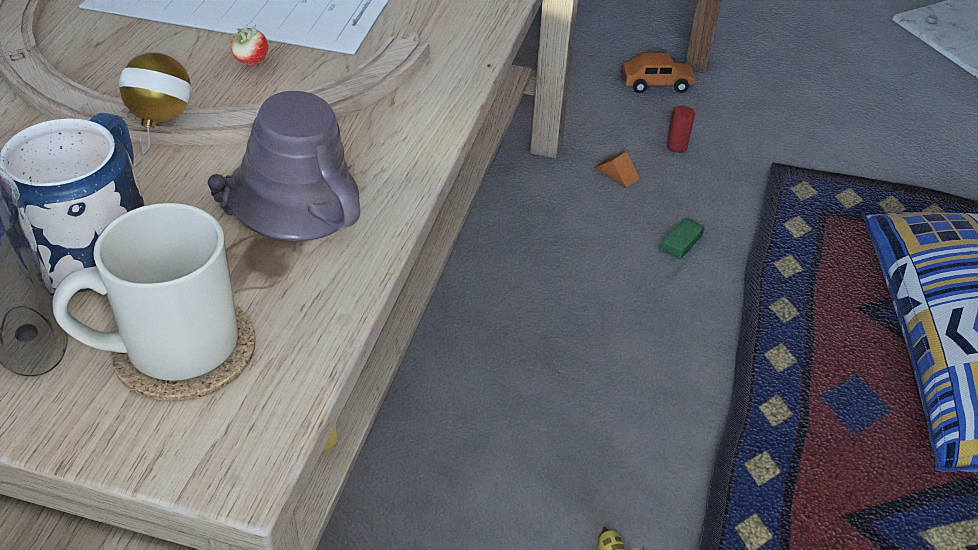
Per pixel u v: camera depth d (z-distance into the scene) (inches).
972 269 51.99
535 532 45.74
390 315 46.59
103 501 26.47
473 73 40.07
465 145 37.28
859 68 73.86
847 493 47.64
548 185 62.98
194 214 27.79
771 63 73.83
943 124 69.37
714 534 45.59
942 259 52.95
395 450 48.55
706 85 71.47
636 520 46.40
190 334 27.12
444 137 37.08
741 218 61.56
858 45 76.08
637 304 56.08
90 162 31.27
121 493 26.06
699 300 56.50
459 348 53.26
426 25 42.42
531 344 53.67
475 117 38.14
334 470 40.55
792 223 60.73
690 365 53.12
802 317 55.40
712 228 60.80
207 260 28.81
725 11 78.75
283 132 30.87
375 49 40.98
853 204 62.34
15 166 29.80
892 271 54.64
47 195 28.01
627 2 79.07
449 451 48.64
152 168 35.14
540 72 60.85
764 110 69.63
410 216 33.96
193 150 35.93
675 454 49.08
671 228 60.64
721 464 48.29
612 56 73.57
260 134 31.22
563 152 65.38
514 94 59.36
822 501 47.26
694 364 53.18
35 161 30.46
